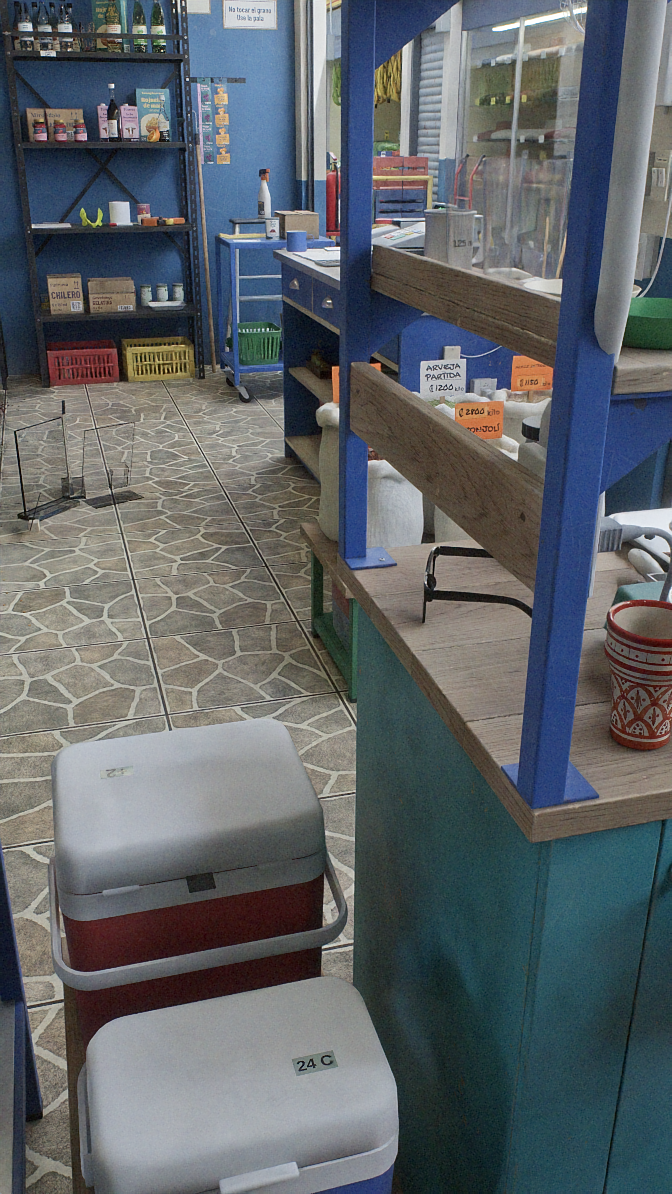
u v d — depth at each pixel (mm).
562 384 692
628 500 2981
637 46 580
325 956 1836
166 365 6164
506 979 961
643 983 936
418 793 1162
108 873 1123
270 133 6148
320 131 6076
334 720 2578
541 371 2825
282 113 6122
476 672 1026
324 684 2748
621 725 893
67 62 5727
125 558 3567
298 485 4316
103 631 3041
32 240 5659
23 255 6057
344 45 1070
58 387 5998
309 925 1232
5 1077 1312
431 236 1108
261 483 4341
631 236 621
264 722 1361
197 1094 926
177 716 2595
